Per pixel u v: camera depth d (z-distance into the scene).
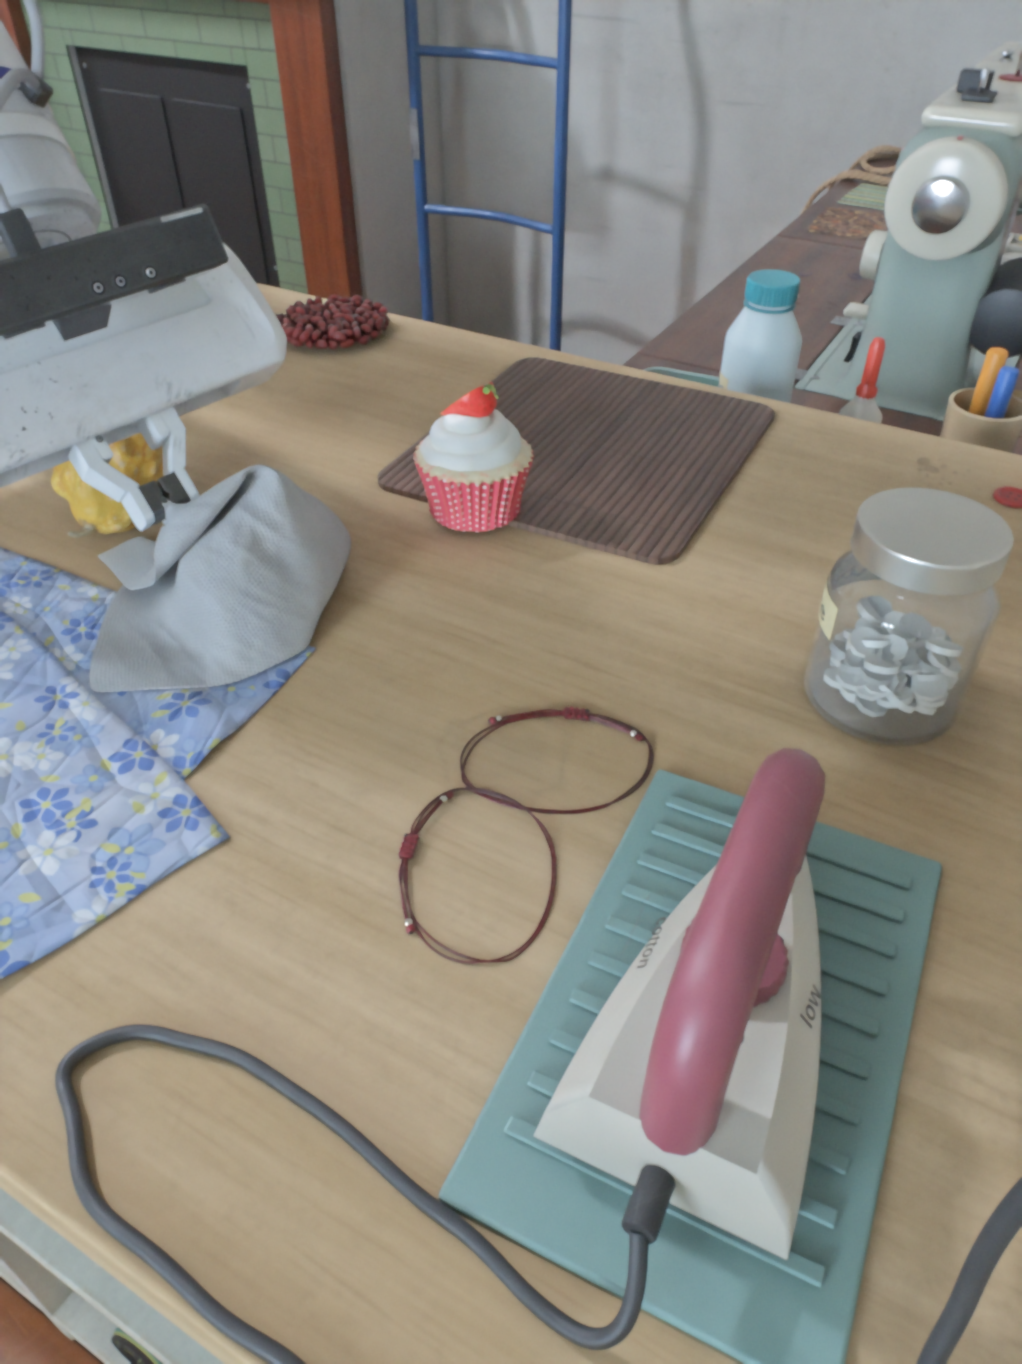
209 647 0.491
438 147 2.191
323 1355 0.271
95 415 0.469
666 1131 0.256
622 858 0.396
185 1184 0.305
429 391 0.733
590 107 1.992
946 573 0.391
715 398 0.713
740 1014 0.240
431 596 0.538
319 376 0.754
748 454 0.654
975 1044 0.339
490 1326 0.276
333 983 0.358
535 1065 0.330
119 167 2.302
